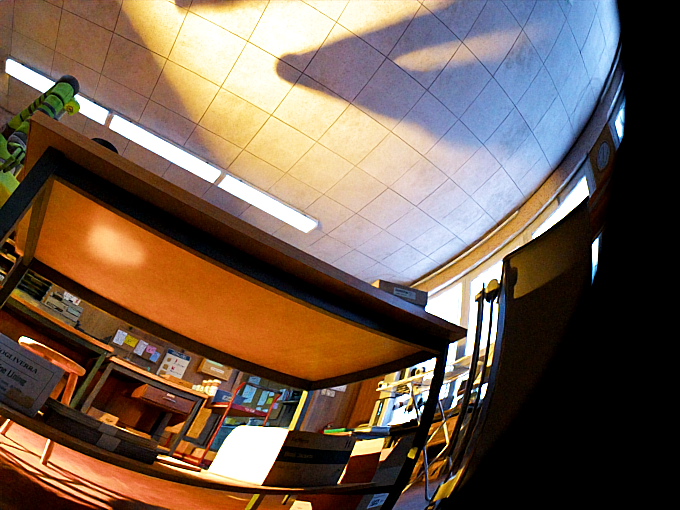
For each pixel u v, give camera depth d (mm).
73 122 4219
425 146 2005
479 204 1730
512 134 1263
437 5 1474
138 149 3934
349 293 595
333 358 812
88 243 1036
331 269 608
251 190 3322
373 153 2379
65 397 1082
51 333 3017
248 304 829
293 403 3342
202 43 2786
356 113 2314
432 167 2026
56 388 2335
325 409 2331
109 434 619
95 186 770
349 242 3039
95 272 1163
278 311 781
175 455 2008
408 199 2331
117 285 1149
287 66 2479
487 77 1351
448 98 1692
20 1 3506
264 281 651
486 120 1468
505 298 258
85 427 624
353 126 2386
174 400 2184
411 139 2076
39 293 3098
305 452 481
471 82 1484
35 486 575
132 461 509
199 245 702
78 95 3838
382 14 1803
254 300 802
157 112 3474
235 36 2591
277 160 3028
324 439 499
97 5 3093
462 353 1166
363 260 3046
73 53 3574
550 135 832
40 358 705
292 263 640
